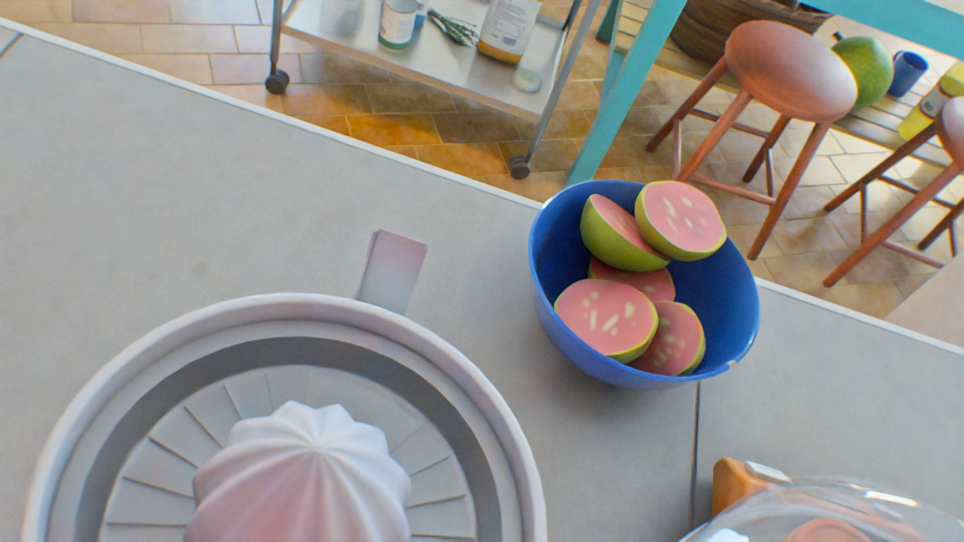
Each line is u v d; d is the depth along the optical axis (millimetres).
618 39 2056
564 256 585
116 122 577
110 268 510
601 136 1869
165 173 563
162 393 302
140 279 511
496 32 1910
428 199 610
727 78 2079
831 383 607
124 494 289
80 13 1951
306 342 327
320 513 243
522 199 635
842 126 2086
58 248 509
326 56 2083
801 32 1861
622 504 506
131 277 510
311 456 242
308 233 564
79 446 278
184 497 292
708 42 2046
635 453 529
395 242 362
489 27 1908
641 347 499
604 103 1833
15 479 425
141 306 500
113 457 288
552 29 2106
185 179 564
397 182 612
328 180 596
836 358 623
